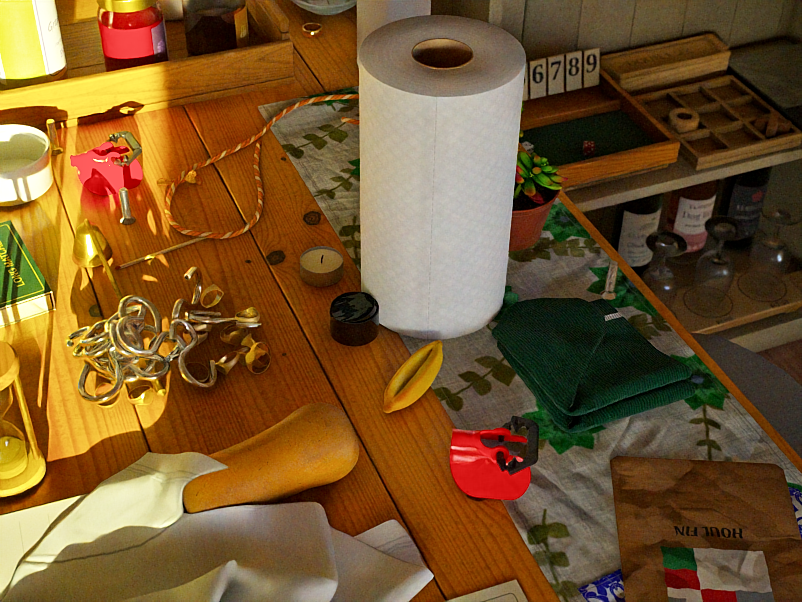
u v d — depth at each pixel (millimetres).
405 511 863
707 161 1730
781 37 2040
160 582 798
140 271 1065
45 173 1137
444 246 938
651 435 922
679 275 2129
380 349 993
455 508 866
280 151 1214
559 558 832
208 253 1086
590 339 980
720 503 870
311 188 1164
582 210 1679
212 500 819
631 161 1693
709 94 1858
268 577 765
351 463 859
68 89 1216
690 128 1776
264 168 1191
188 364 963
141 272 1064
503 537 847
